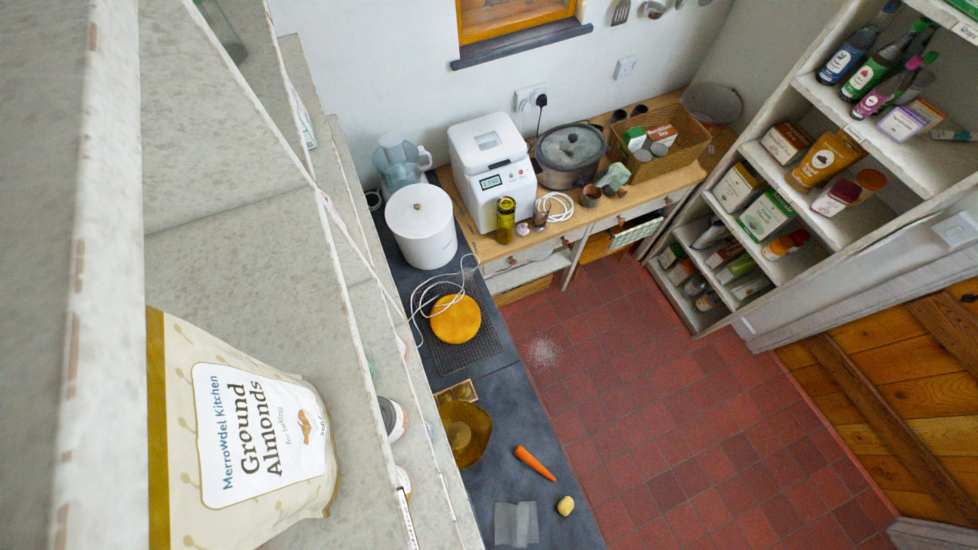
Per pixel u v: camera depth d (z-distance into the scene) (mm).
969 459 1525
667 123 1731
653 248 2309
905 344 1585
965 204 1192
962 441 1524
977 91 1087
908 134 1079
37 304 103
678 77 1903
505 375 1329
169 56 308
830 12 1332
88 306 106
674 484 1946
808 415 2091
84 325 103
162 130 353
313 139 856
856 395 1841
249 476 212
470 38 1341
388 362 653
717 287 1921
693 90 1809
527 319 2342
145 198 403
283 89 551
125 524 93
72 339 99
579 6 1393
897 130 1097
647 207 1811
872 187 1259
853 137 1147
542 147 1578
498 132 1423
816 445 2025
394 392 631
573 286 2440
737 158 1617
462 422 1149
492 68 1421
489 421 1103
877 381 1747
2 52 150
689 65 1860
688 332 2302
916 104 1093
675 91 1968
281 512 230
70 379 95
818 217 1355
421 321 1400
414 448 593
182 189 411
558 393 2146
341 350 380
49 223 114
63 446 88
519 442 1234
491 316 1426
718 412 2099
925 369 1551
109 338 108
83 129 132
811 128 1520
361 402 358
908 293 1405
